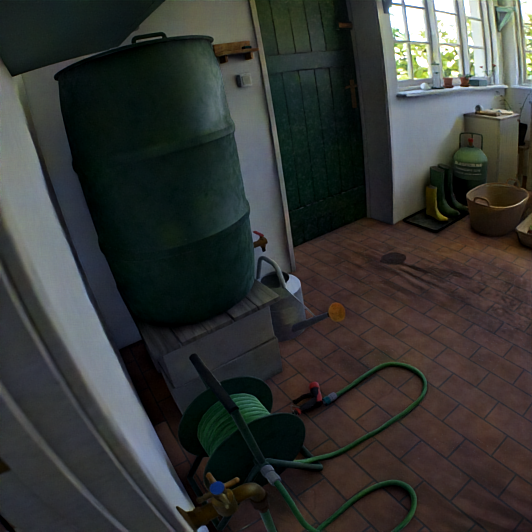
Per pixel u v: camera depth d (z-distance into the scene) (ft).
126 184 3.297
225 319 4.170
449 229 7.913
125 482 0.776
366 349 5.145
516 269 6.027
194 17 4.780
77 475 0.699
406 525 2.817
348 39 7.109
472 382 4.145
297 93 7.002
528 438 3.183
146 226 3.497
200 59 3.171
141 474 0.832
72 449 0.671
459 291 5.856
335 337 5.508
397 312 5.731
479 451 3.281
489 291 5.663
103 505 0.767
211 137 3.407
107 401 1.194
